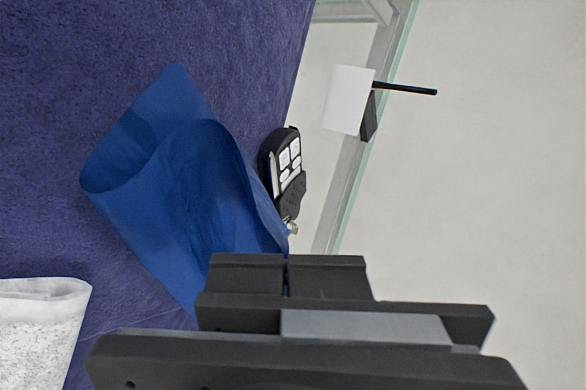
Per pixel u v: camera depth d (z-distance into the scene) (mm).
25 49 119
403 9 357
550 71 535
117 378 75
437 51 648
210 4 168
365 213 765
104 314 186
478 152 605
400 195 707
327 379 66
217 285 94
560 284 534
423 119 669
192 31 166
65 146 140
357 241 782
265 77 217
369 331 72
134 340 75
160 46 156
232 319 84
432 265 665
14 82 120
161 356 71
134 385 77
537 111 547
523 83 558
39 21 119
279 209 254
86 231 161
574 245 521
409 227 695
